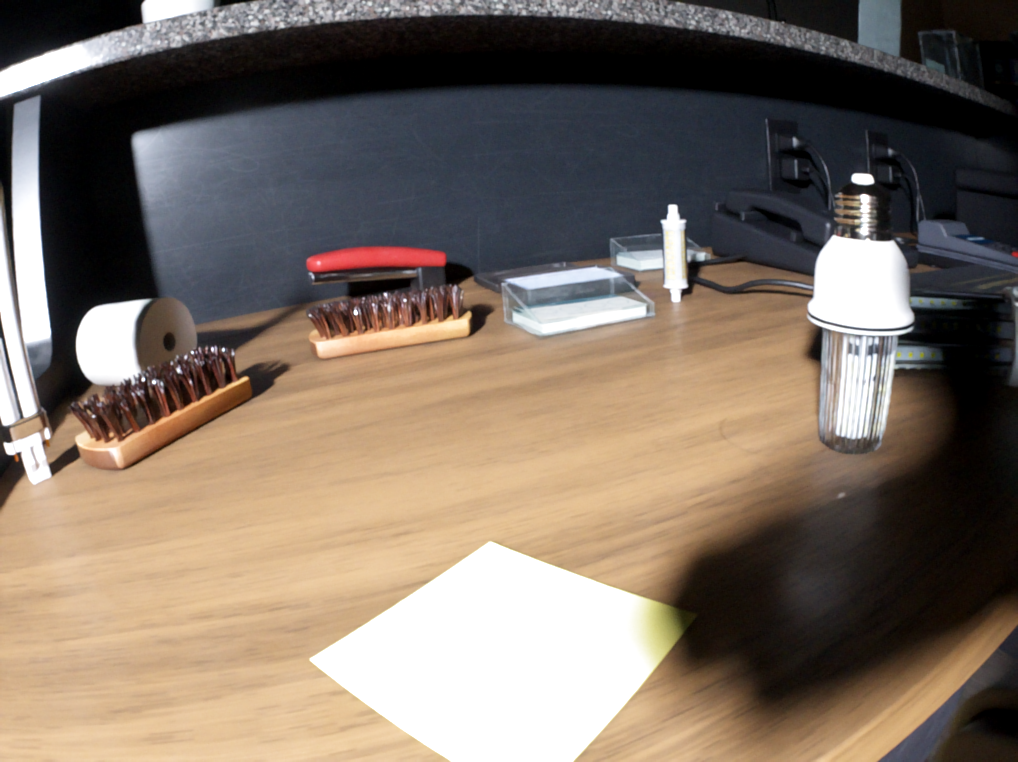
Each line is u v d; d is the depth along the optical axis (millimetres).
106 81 430
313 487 259
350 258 579
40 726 116
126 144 549
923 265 670
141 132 552
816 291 237
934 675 122
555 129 721
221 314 641
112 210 563
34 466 266
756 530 201
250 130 599
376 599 185
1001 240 636
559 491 242
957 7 3516
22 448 259
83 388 439
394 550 211
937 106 938
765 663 142
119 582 190
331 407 351
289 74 596
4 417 251
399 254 604
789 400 305
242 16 413
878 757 125
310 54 547
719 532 203
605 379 359
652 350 405
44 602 173
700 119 787
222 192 606
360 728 134
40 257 398
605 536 210
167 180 579
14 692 126
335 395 371
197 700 139
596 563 195
